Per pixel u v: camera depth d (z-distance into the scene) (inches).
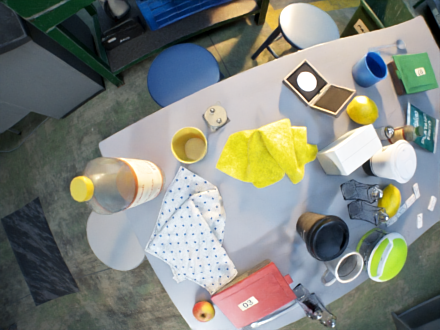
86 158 52.46
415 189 22.75
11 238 51.38
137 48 46.04
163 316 51.03
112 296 51.18
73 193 10.97
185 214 22.03
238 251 22.92
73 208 52.03
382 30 23.81
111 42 43.28
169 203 22.77
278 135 22.17
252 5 46.37
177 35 46.10
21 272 51.28
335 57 23.61
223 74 52.15
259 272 20.42
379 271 18.19
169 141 23.31
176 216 22.23
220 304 20.30
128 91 52.99
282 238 22.96
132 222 23.03
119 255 34.27
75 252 51.60
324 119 23.36
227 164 22.99
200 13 46.30
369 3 37.73
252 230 22.99
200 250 22.32
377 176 21.13
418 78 21.03
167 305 51.16
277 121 22.62
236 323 20.21
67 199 52.10
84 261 51.52
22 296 51.02
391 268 17.64
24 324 50.74
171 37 46.09
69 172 52.35
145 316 51.00
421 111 22.28
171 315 51.05
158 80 35.18
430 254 51.24
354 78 23.23
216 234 22.72
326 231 17.04
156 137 23.32
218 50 53.28
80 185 10.99
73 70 37.37
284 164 21.94
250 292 20.29
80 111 52.88
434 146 22.31
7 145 52.67
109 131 52.67
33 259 51.18
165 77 35.23
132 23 41.46
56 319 50.76
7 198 52.09
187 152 23.11
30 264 51.11
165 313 51.07
